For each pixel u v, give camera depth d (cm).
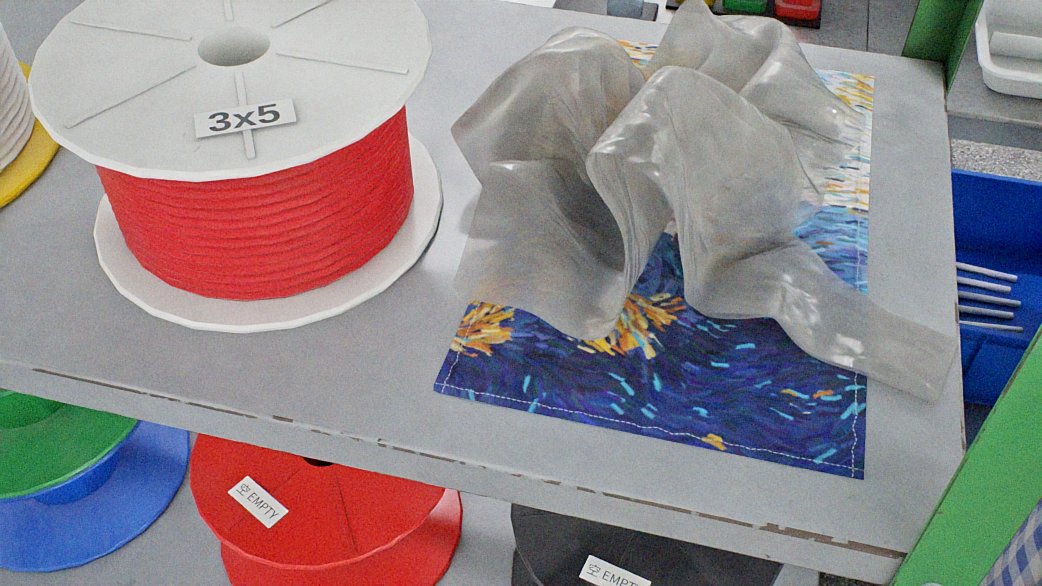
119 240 61.8
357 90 53.3
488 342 57.0
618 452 52.1
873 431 53.0
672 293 59.6
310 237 56.0
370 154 55.6
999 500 42.7
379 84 53.7
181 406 54.9
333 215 56.0
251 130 51.0
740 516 49.6
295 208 54.1
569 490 51.2
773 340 57.2
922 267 61.2
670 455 52.0
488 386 54.9
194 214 53.3
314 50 55.8
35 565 88.4
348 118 51.7
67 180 66.6
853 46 94.9
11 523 91.1
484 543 90.6
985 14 97.2
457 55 76.4
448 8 80.9
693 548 77.1
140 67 54.7
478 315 58.4
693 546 77.2
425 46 56.1
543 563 76.2
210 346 56.9
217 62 58.3
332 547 77.1
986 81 89.7
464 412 53.8
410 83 53.7
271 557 76.5
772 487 50.7
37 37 78.0
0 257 61.7
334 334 57.5
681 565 76.1
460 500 93.1
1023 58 93.1
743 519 49.5
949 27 74.2
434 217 63.3
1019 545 80.9
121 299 59.3
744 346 56.9
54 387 56.9
